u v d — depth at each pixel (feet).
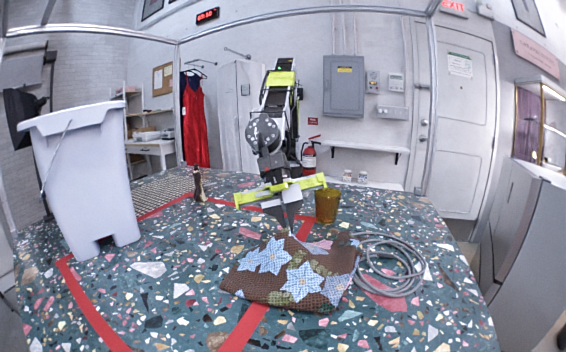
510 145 3.846
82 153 0.994
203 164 7.541
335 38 5.329
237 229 1.766
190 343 0.721
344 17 5.001
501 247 2.087
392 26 4.556
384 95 5.325
